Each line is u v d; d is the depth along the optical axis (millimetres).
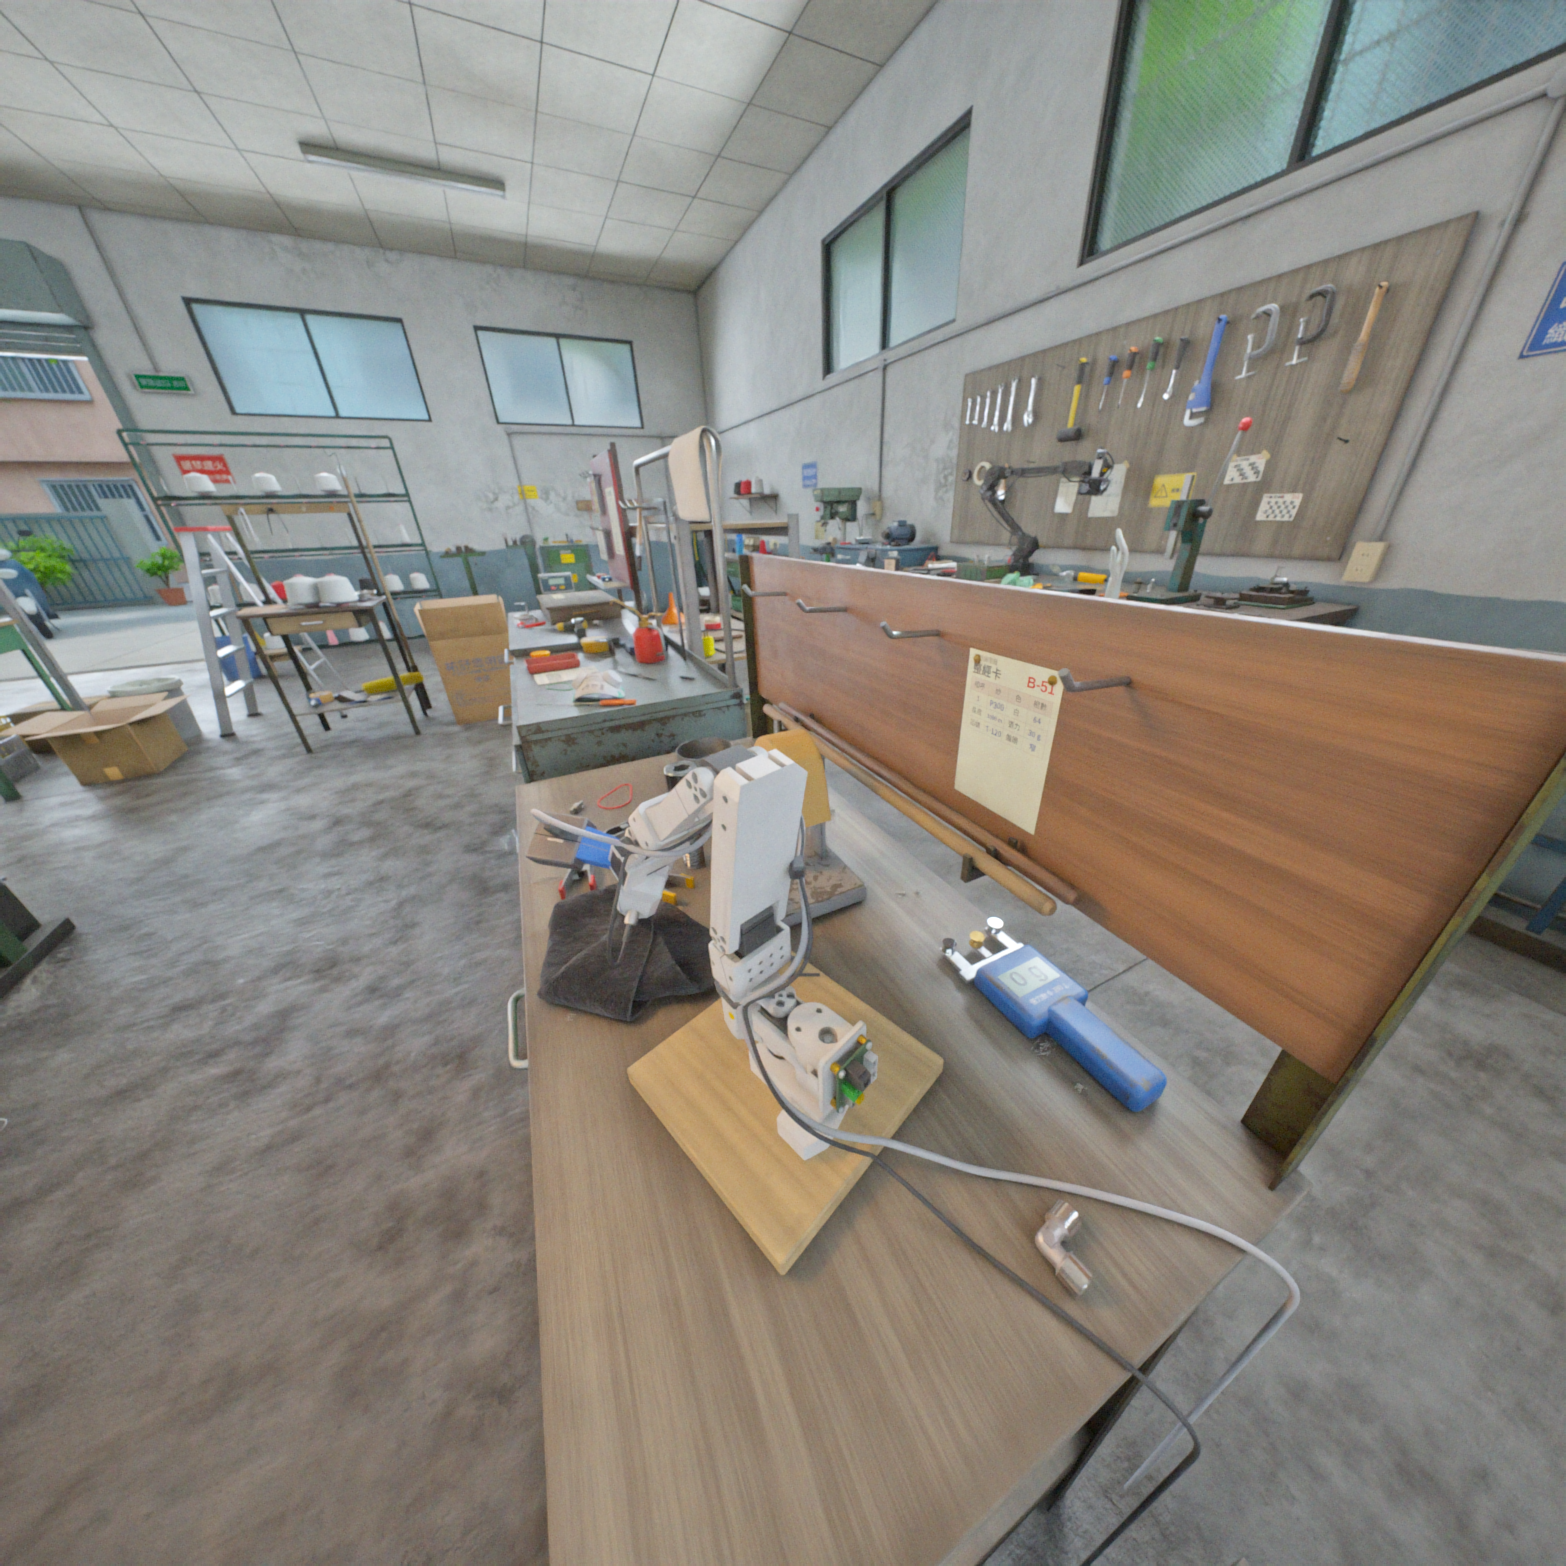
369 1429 790
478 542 6106
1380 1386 800
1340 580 1862
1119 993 1453
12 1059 1366
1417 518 1672
